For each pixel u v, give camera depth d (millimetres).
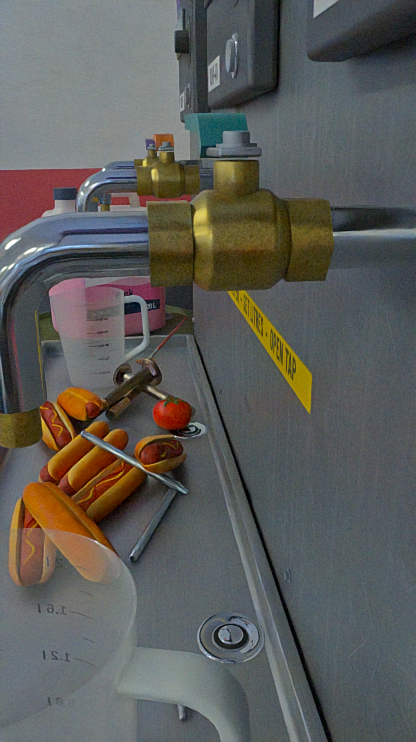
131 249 200
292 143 442
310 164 400
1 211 1979
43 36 1830
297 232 203
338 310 359
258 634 538
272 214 199
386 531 303
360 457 335
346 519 364
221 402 920
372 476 319
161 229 198
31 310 208
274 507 571
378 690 326
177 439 901
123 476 742
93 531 623
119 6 1828
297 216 204
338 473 375
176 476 800
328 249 204
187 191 604
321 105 371
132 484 744
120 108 1919
